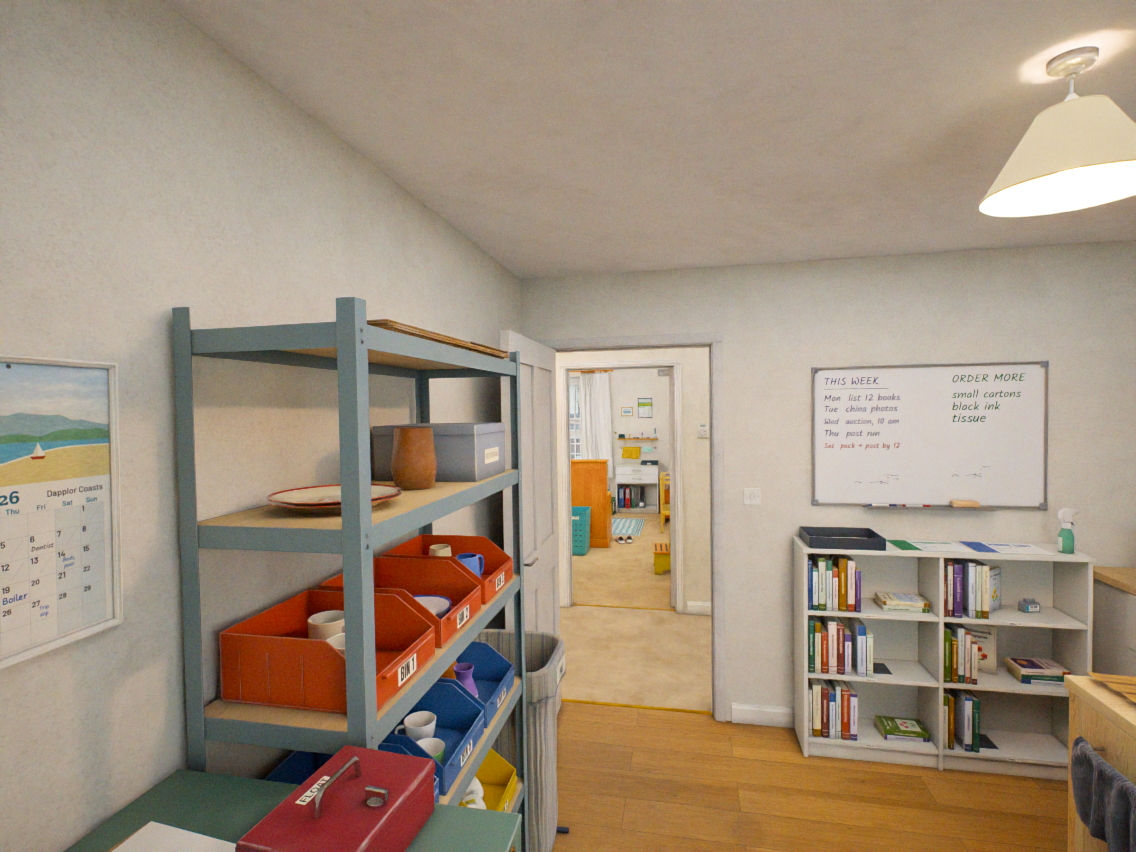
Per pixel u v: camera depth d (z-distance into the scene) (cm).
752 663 305.6
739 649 306.7
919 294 283.8
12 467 77.2
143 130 97.9
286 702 105.0
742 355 301.6
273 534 98.4
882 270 286.8
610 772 266.7
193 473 100.8
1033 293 273.9
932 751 265.0
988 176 187.5
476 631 147.2
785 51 119.4
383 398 175.2
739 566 305.3
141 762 96.4
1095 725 151.6
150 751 98.0
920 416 284.3
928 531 286.4
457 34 112.3
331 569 148.6
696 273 305.0
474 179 183.2
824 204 211.3
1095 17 110.3
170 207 102.9
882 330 287.7
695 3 104.7
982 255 277.7
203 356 106.5
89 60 89.0
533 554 270.3
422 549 190.1
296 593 135.2
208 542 101.1
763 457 301.1
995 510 273.4
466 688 160.3
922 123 151.1
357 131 150.6
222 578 113.6
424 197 198.0
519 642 190.3
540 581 282.8
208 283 111.0
